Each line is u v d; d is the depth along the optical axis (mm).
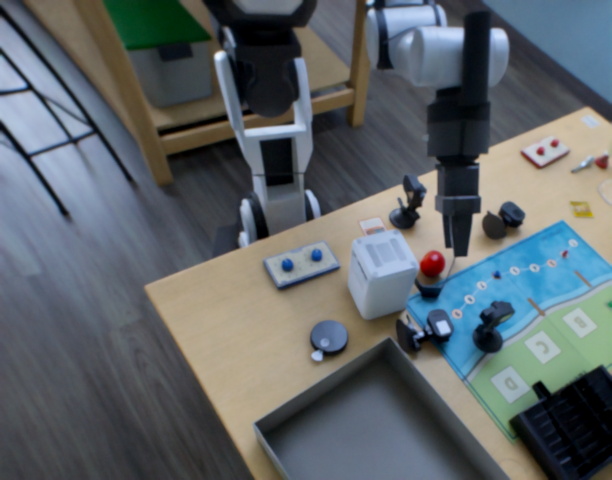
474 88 556
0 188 1847
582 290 1102
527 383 937
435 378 907
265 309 920
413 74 606
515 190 1258
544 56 3061
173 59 1777
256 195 1160
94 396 1493
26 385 1483
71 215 1840
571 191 1299
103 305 1663
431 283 1034
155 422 1482
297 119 1065
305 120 1009
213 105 1999
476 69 549
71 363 1537
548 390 882
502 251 1124
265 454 773
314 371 868
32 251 1729
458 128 592
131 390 1522
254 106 953
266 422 750
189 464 1434
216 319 889
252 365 852
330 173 2239
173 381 1562
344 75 2297
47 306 1627
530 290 1073
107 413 1472
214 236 1913
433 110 603
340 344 886
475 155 622
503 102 2843
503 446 858
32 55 2244
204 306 899
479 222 1167
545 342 1000
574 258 1155
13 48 2237
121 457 1413
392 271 838
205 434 1489
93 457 1402
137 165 2039
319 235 1049
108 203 1903
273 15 802
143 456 1424
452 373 920
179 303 893
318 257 979
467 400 894
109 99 1935
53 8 2076
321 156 2291
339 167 2274
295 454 780
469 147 600
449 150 603
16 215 1797
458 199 604
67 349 1559
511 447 860
